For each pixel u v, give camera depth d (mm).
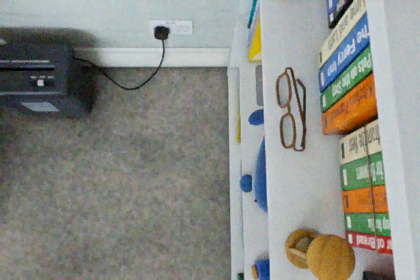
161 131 1416
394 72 187
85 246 1322
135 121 1423
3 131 1410
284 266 521
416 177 176
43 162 1386
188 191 1367
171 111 1433
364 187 468
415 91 185
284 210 538
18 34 1235
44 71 1124
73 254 1316
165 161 1391
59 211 1348
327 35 598
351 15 450
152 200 1359
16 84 1113
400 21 194
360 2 424
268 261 844
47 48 1139
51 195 1360
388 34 192
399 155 179
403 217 175
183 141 1408
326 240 408
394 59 189
